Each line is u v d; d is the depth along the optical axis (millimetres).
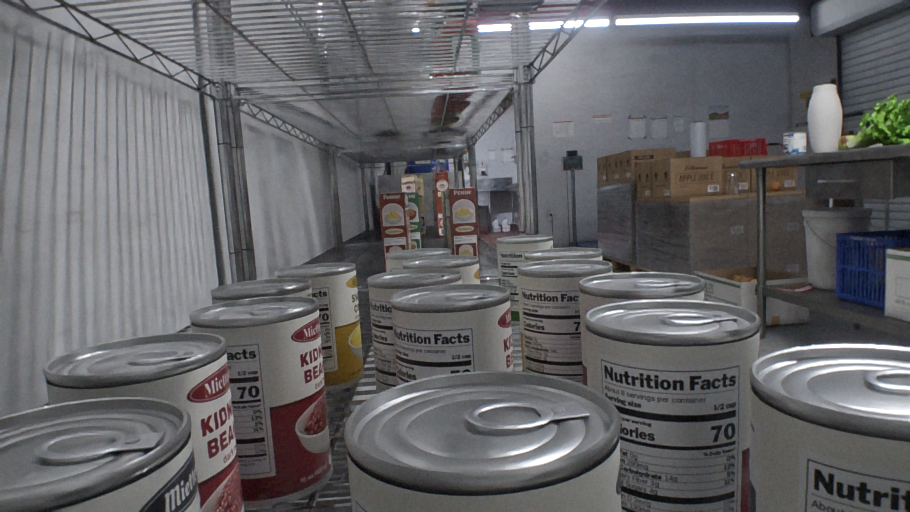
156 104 903
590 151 8008
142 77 859
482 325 339
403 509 135
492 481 128
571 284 440
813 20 6857
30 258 582
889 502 142
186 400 243
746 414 246
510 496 129
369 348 714
